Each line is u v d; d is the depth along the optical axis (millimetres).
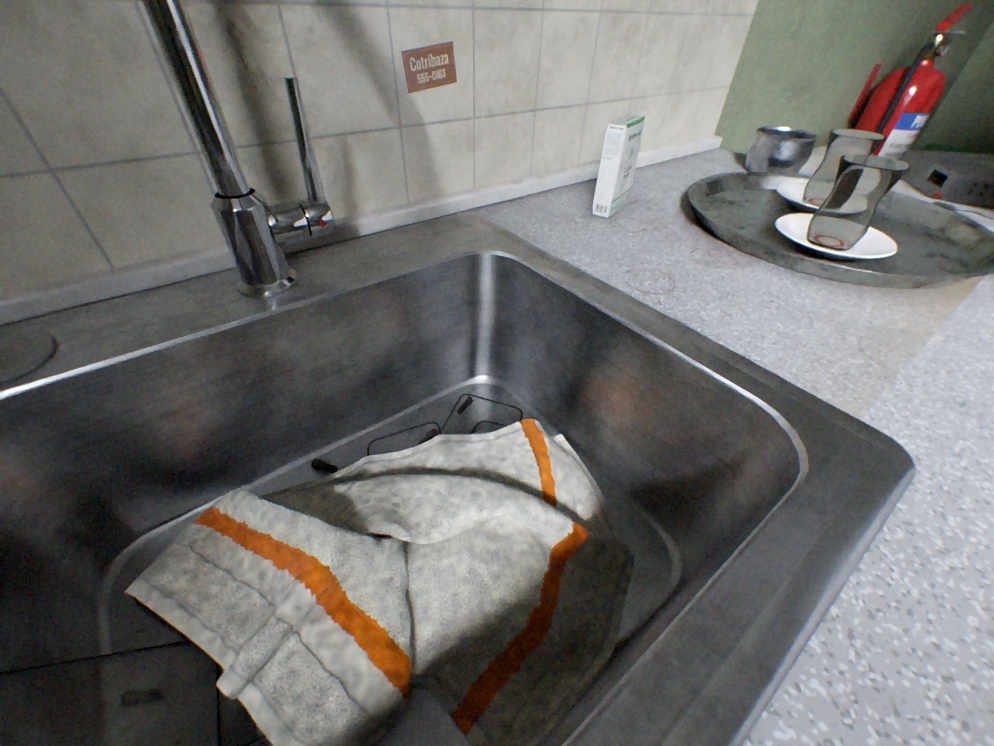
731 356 316
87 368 296
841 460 246
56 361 298
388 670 263
